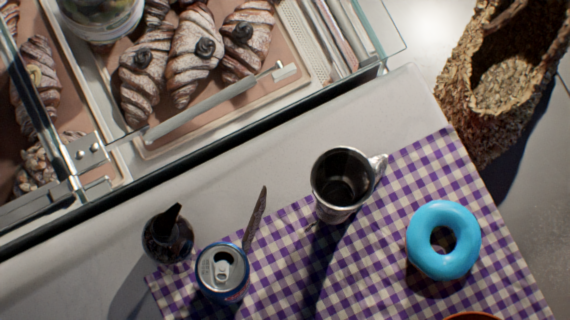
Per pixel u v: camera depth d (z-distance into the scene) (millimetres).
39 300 1600
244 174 1637
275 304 1604
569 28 2119
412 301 1607
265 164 1641
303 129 1651
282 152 1644
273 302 1604
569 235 2513
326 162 1482
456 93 2248
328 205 1441
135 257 1614
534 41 2584
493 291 1611
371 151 1646
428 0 2607
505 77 2564
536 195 2528
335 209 1439
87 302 1601
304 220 1626
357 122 1654
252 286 1608
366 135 1650
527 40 2583
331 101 1662
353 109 1657
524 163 2541
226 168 1639
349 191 1623
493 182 2532
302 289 1608
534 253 2505
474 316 1531
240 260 1495
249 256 1615
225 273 1490
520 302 1609
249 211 1628
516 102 2201
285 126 1652
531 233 2513
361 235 1623
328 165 1499
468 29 2394
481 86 2562
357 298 1607
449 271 1584
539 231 2514
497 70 2567
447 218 1595
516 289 1612
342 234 1623
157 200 1629
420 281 1613
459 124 2255
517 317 1605
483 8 2385
